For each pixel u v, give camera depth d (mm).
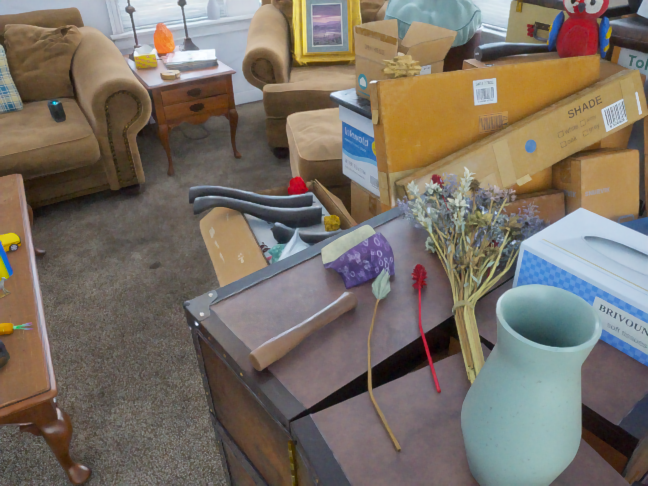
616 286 656
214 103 2955
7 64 2652
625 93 1616
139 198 2832
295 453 626
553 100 1641
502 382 451
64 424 1342
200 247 2438
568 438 456
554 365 412
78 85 2773
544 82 1619
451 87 1541
